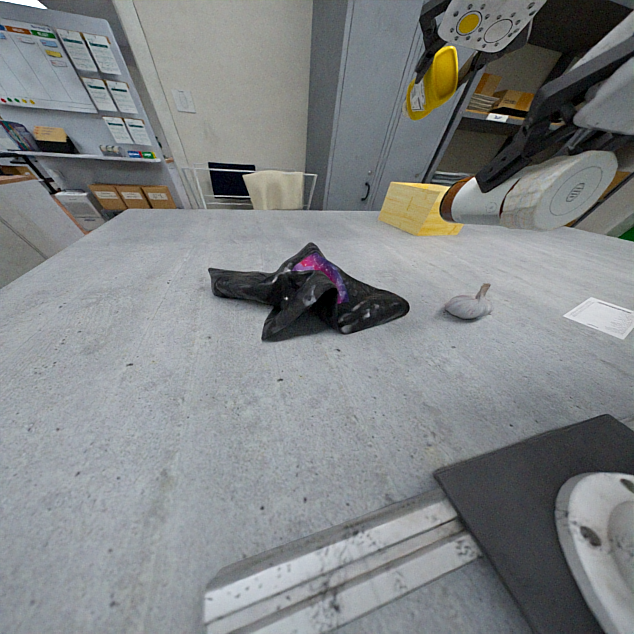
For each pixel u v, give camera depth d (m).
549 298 0.395
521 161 0.185
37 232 1.368
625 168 1.585
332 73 0.832
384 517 0.123
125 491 0.141
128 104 2.016
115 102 2.014
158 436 0.169
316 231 0.655
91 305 0.297
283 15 0.885
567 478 0.135
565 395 0.224
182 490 0.143
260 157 1.262
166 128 1.067
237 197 1.302
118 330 0.261
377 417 0.192
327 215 0.842
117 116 2.088
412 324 0.306
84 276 0.358
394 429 0.185
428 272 0.457
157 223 0.622
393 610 0.110
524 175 0.188
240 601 0.094
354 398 0.206
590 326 0.328
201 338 0.258
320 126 1.023
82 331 0.256
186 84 0.975
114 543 0.123
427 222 0.644
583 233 0.859
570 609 0.094
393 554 0.111
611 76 0.127
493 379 0.235
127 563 0.117
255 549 0.124
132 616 0.104
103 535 0.125
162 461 0.156
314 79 0.985
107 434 0.168
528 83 1.264
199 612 0.106
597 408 0.213
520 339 0.294
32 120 1.990
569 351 0.280
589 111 0.140
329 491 0.148
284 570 0.102
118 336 0.253
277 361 0.237
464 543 0.113
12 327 0.254
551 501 0.125
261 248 0.511
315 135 1.098
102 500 0.137
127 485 0.144
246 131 1.154
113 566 0.116
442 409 0.202
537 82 1.270
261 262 0.447
